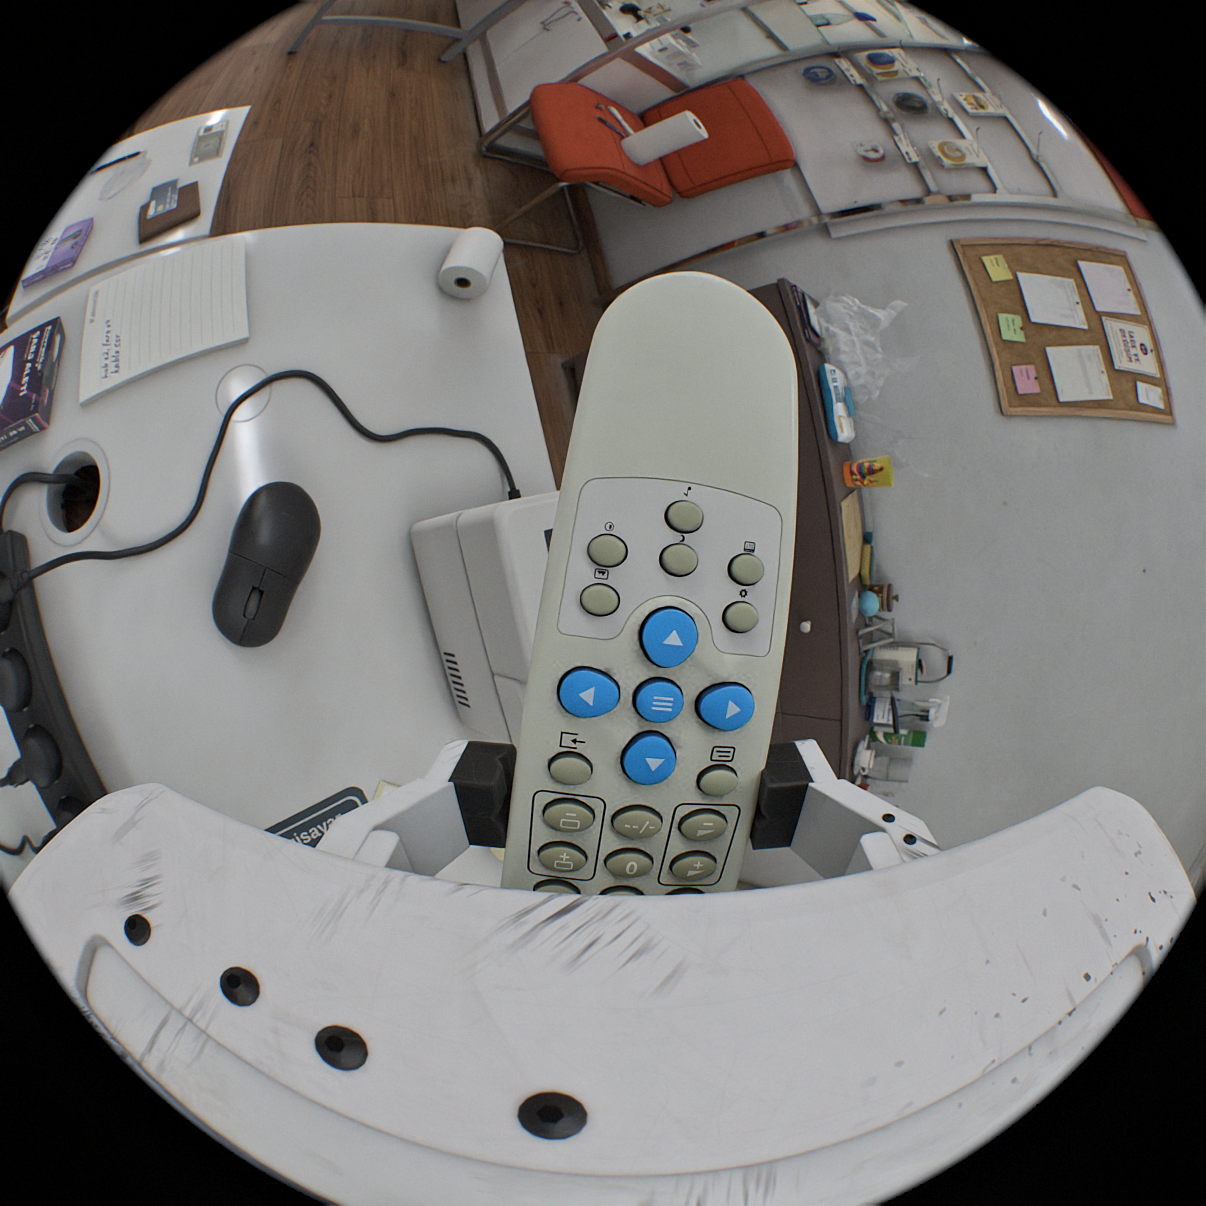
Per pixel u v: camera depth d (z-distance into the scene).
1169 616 0.542
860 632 1.159
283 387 0.262
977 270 0.714
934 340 0.913
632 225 1.344
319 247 0.256
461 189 1.070
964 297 0.790
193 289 0.179
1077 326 0.553
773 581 0.080
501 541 0.267
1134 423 0.521
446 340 0.359
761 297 0.930
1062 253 0.467
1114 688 0.746
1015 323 0.706
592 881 0.086
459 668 0.345
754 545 0.080
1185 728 0.464
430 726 0.362
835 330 0.972
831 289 1.046
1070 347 0.602
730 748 0.083
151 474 0.193
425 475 0.357
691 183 1.038
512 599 0.275
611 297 1.478
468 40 0.705
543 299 1.359
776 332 0.076
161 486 0.201
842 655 1.120
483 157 1.100
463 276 0.330
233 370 0.229
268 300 0.237
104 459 0.159
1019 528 0.922
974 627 1.100
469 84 0.957
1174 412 0.361
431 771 0.085
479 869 0.390
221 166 0.274
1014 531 0.936
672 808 0.084
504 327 0.403
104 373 0.140
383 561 0.333
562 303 1.420
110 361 0.141
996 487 0.940
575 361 1.361
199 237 0.314
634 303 0.075
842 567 1.050
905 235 0.813
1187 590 0.464
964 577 1.087
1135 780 0.656
